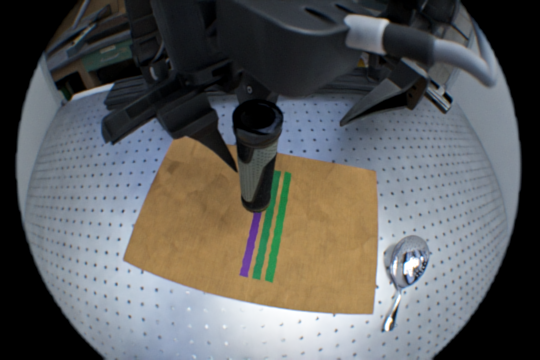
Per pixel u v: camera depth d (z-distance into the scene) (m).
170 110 0.110
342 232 0.325
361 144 0.423
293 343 0.236
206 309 0.267
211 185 0.360
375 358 0.211
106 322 0.215
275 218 0.335
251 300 0.267
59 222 0.293
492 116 0.394
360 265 0.297
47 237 0.268
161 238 0.307
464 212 0.343
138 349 0.203
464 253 0.294
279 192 0.359
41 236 0.264
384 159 0.406
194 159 0.386
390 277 0.285
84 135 0.413
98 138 0.413
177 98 0.113
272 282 0.283
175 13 0.090
